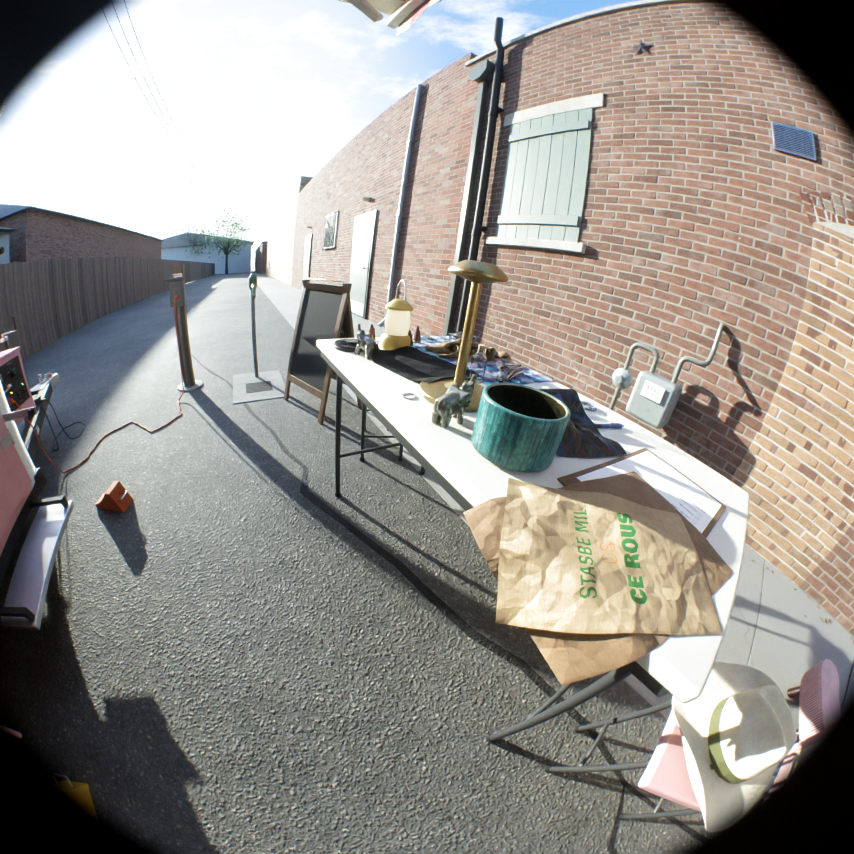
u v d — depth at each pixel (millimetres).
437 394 627
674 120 869
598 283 1881
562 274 2124
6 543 322
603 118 1285
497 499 371
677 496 394
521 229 2327
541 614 262
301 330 1944
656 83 778
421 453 488
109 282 5467
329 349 888
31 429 750
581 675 211
